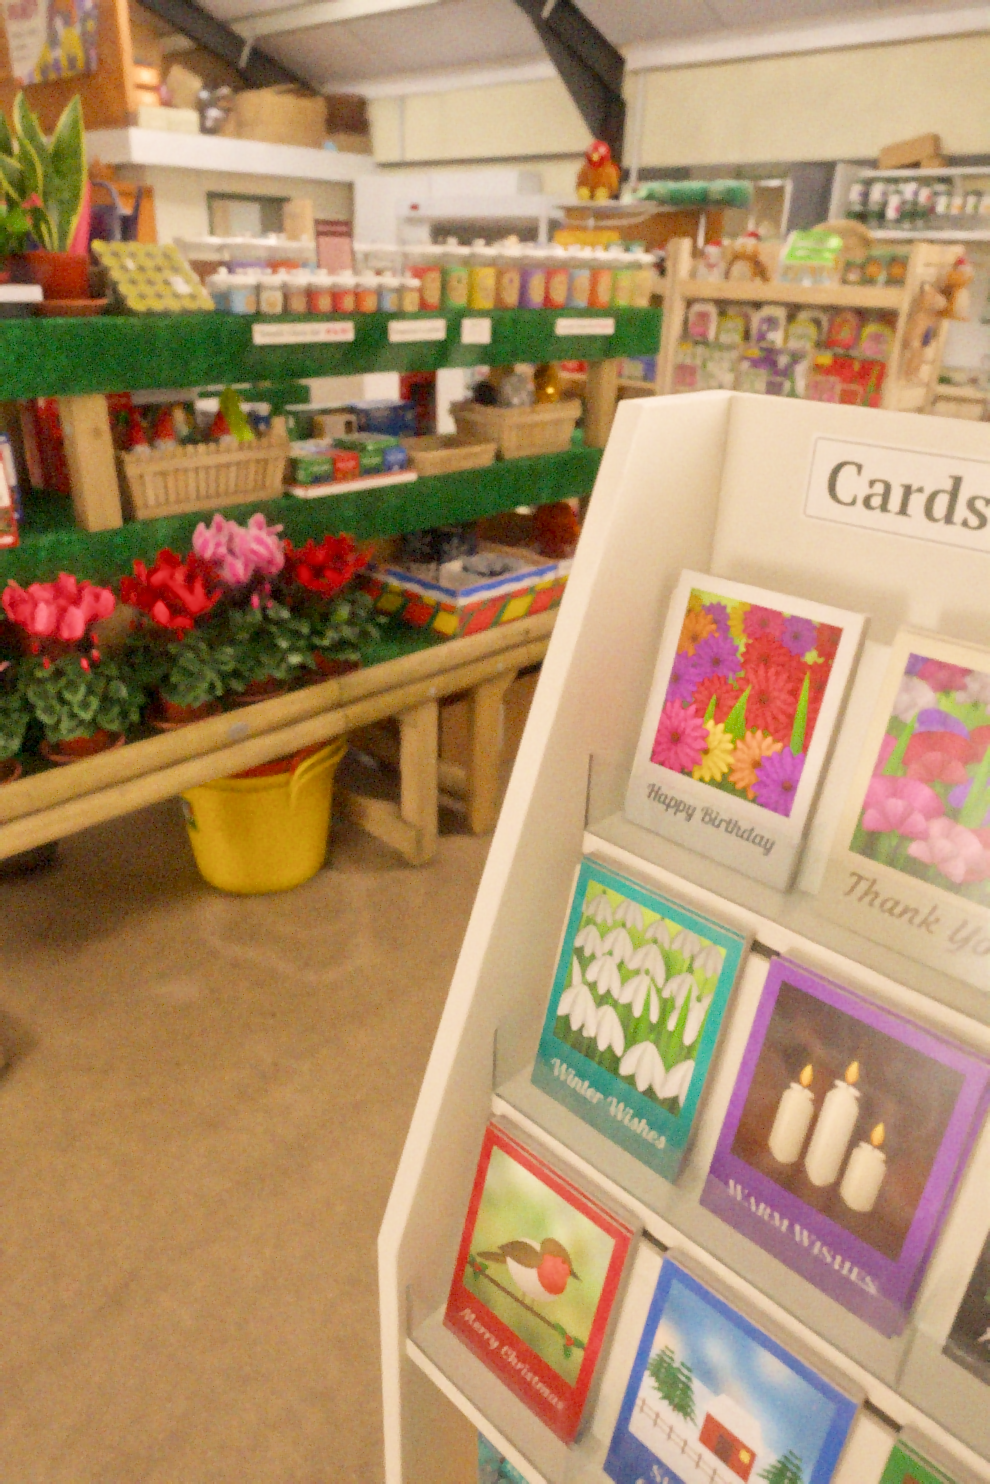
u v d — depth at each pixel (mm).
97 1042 2178
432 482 2703
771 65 7206
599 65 7786
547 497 3070
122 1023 2234
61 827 1953
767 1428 530
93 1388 1520
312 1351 1581
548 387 3026
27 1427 1467
